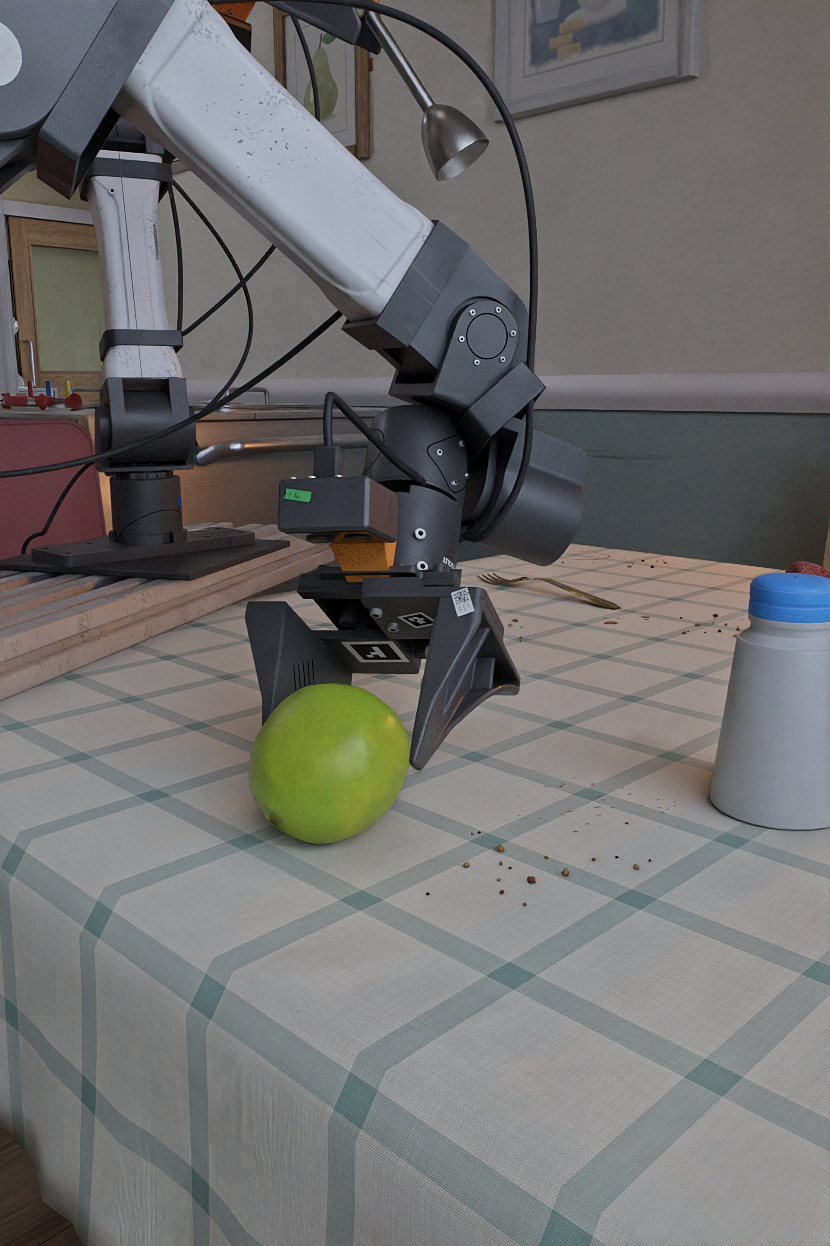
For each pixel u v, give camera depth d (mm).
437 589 480
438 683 461
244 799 497
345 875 419
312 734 425
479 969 352
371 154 2147
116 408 874
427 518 532
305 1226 318
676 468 1765
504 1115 281
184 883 413
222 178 496
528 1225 257
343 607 538
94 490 1404
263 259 879
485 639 505
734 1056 306
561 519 576
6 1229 1184
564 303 1871
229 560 902
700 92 1629
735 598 973
